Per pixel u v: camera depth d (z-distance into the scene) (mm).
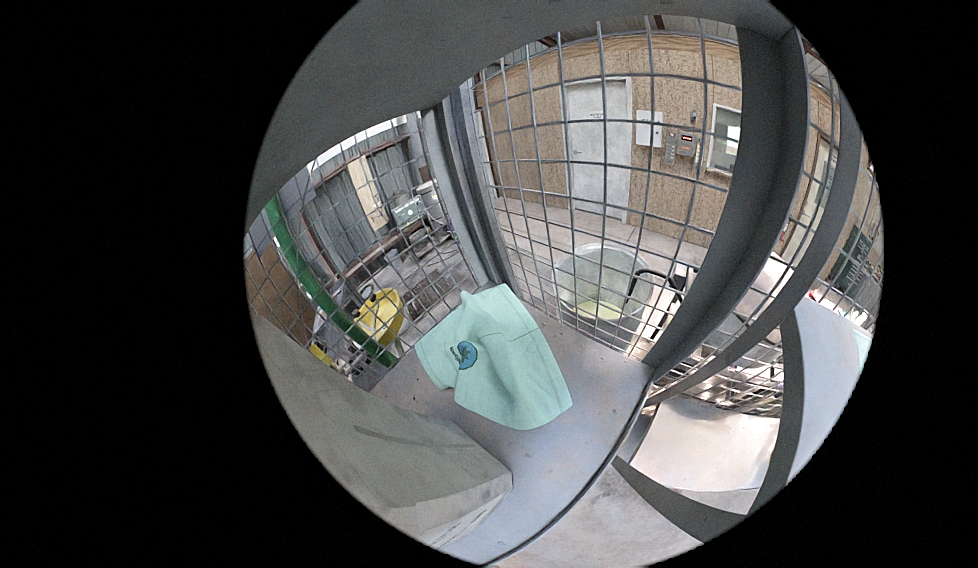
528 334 329
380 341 370
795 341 57
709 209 1825
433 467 54
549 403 225
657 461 203
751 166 69
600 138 2264
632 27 2316
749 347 125
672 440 238
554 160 225
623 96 1733
